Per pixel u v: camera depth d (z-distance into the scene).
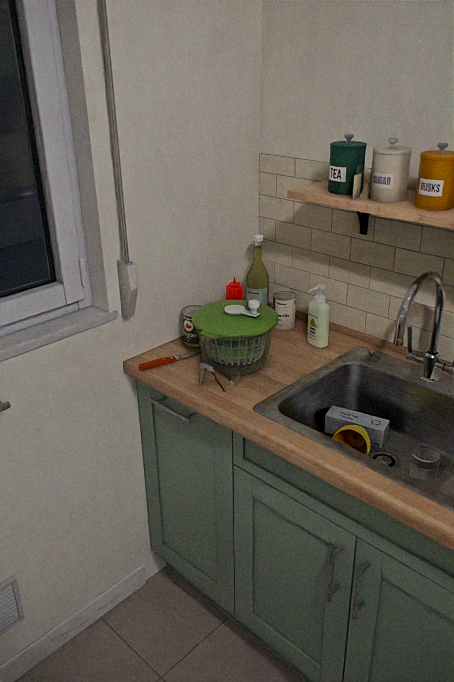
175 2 1.626
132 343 1.871
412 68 1.589
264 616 1.852
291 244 2.049
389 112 1.670
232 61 1.825
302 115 1.867
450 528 1.211
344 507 1.455
